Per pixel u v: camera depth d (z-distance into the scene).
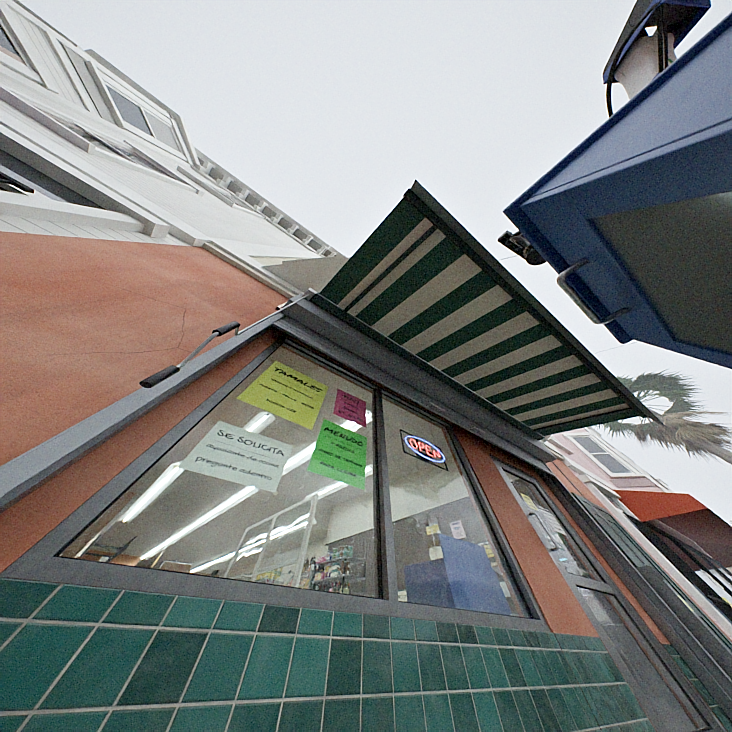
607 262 0.322
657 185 0.195
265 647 0.586
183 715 0.458
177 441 0.871
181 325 1.311
